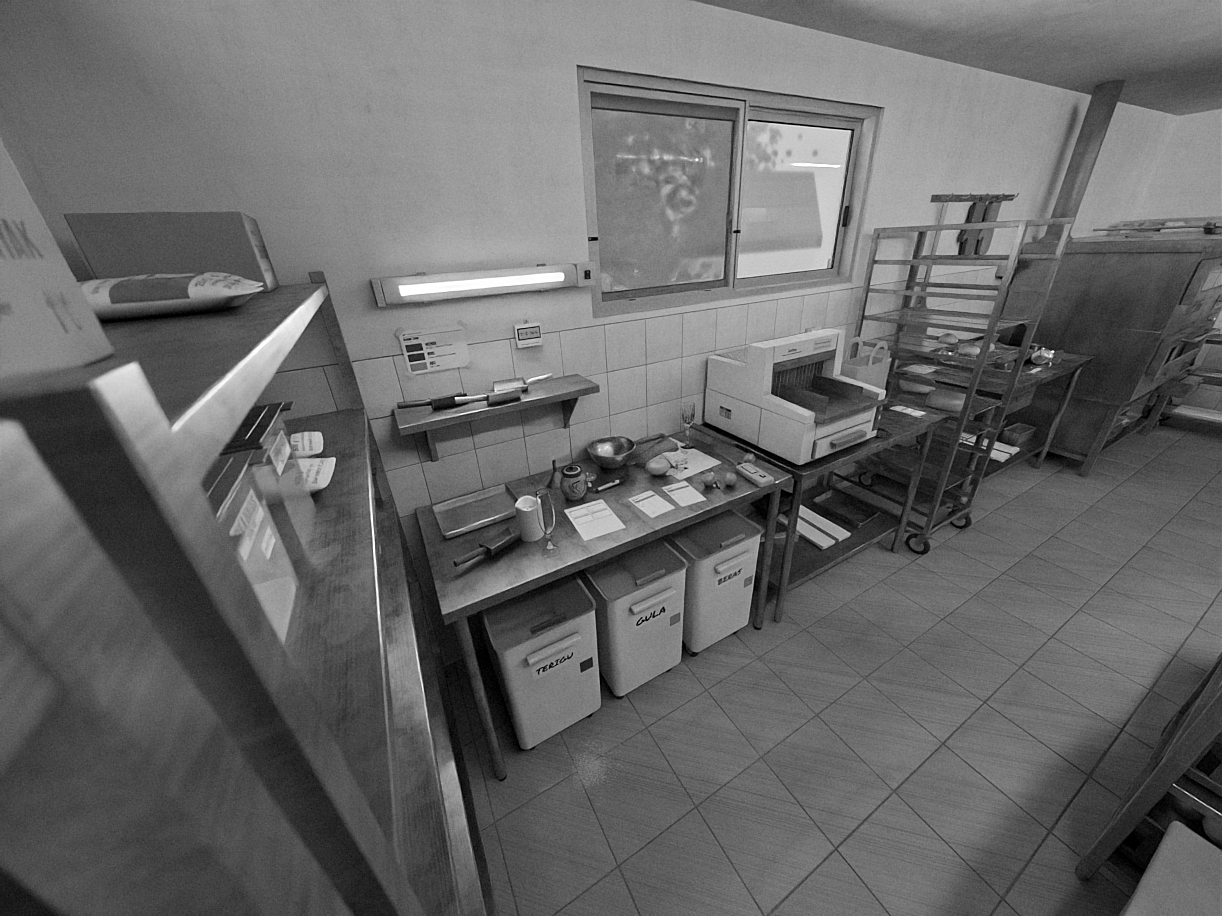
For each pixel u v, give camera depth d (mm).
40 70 914
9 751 88
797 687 1791
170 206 1071
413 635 970
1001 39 1953
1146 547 2436
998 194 2800
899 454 2449
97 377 145
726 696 1771
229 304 610
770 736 1622
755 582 2343
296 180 1165
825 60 1834
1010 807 1389
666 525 1445
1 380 146
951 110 2320
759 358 1756
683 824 1392
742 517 1850
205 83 1029
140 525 159
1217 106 3463
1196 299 2562
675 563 1673
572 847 1353
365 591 624
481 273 1411
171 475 171
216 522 196
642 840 1360
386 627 994
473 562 1323
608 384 1867
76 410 141
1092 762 1491
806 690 1777
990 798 1413
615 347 1819
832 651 1936
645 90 1540
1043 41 2001
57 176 972
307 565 684
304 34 1079
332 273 1273
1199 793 991
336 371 1361
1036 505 2845
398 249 1331
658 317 1872
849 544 2286
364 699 472
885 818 1379
